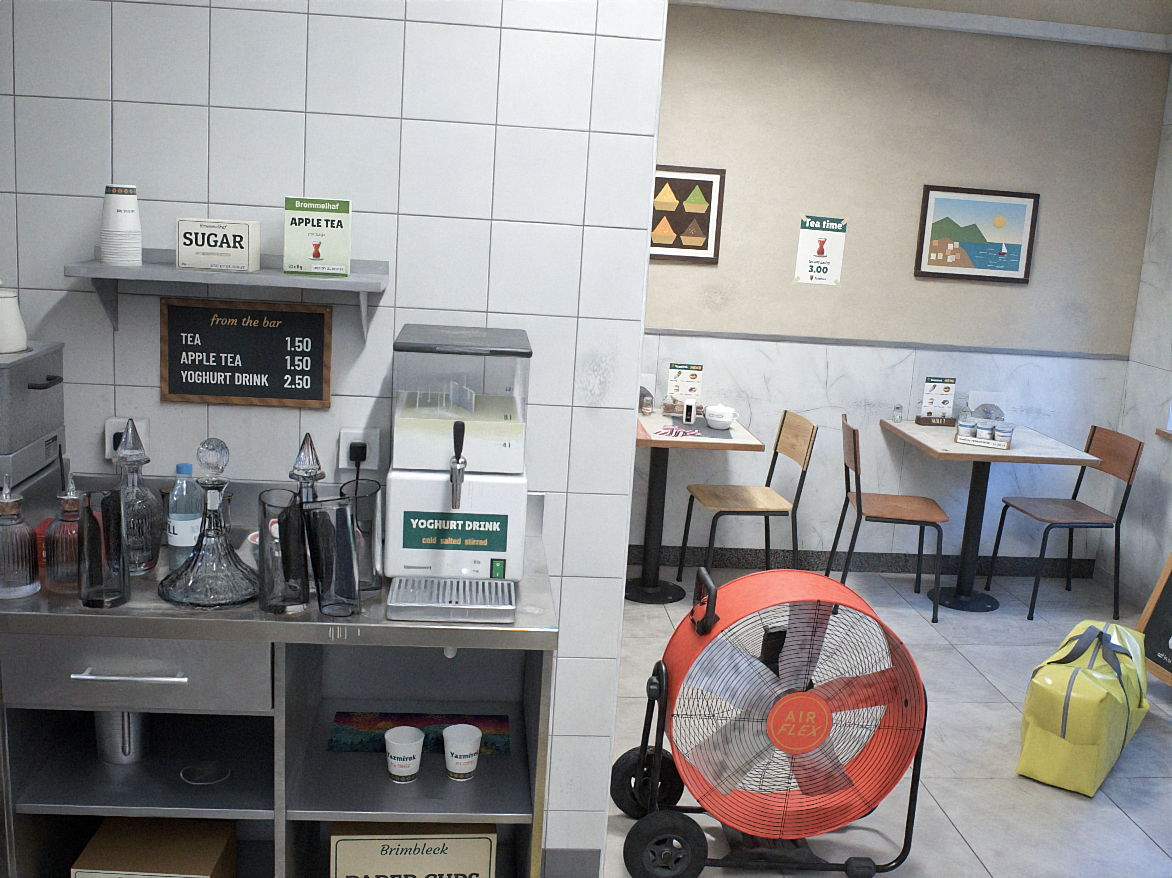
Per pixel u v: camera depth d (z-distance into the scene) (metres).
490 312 2.560
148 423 2.517
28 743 2.182
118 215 2.303
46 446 2.332
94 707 2.081
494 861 2.350
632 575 5.299
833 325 5.307
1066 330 5.422
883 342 5.339
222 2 2.369
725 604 2.923
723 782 2.894
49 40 2.350
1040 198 5.277
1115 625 3.993
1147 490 5.276
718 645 2.959
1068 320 5.413
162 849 2.372
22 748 2.152
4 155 2.389
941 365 5.398
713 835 3.140
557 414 2.620
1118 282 5.398
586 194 2.524
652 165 2.525
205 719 2.519
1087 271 5.371
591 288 2.568
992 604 5.186
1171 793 3.522
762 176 5.134
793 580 2.957
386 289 2.525
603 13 2.448
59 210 2.423
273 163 2.446
